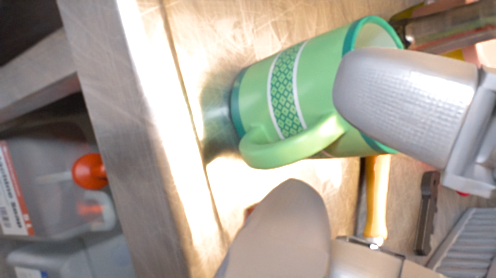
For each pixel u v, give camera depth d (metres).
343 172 0.394
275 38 0.334
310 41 0.252
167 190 0.217
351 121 0.093
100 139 0.243
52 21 0.390
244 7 0.308
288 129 0.252
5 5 0.327
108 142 0.238
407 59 0.085
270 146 0.218
